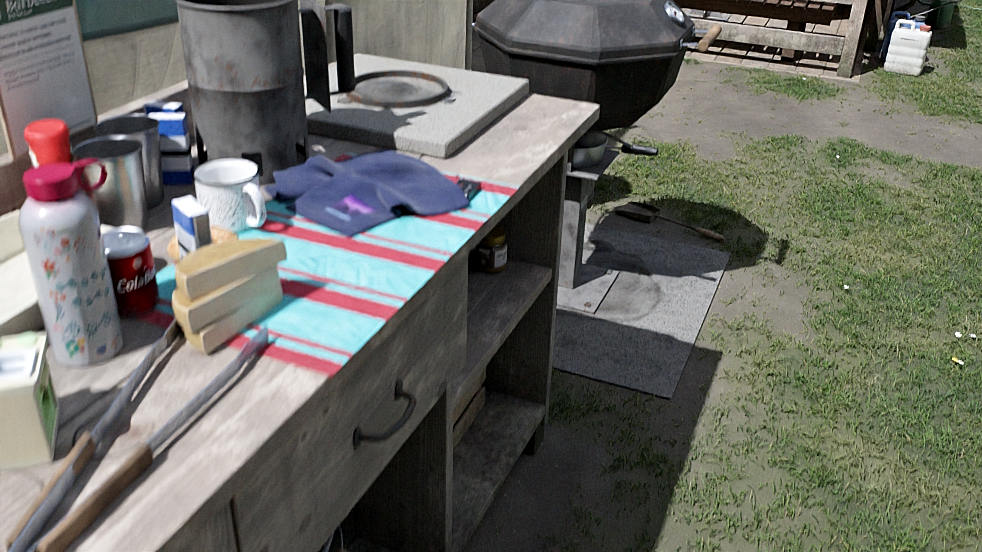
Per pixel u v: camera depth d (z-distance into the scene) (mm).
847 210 3402
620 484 2086
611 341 2597
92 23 1691
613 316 2716
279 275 1163
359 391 1106
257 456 878
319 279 1157
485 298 1829
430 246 1245
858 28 4816
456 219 1320
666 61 2307
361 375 1101
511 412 2102
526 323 2047
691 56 5233
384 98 1695
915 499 2069
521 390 2142
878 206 3441
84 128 1343
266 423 907
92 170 1185
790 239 3209
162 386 956
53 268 917
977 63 5212
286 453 971
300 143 1524
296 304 1103
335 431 1069
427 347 1280
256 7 1276
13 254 1187
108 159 1259
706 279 2930
